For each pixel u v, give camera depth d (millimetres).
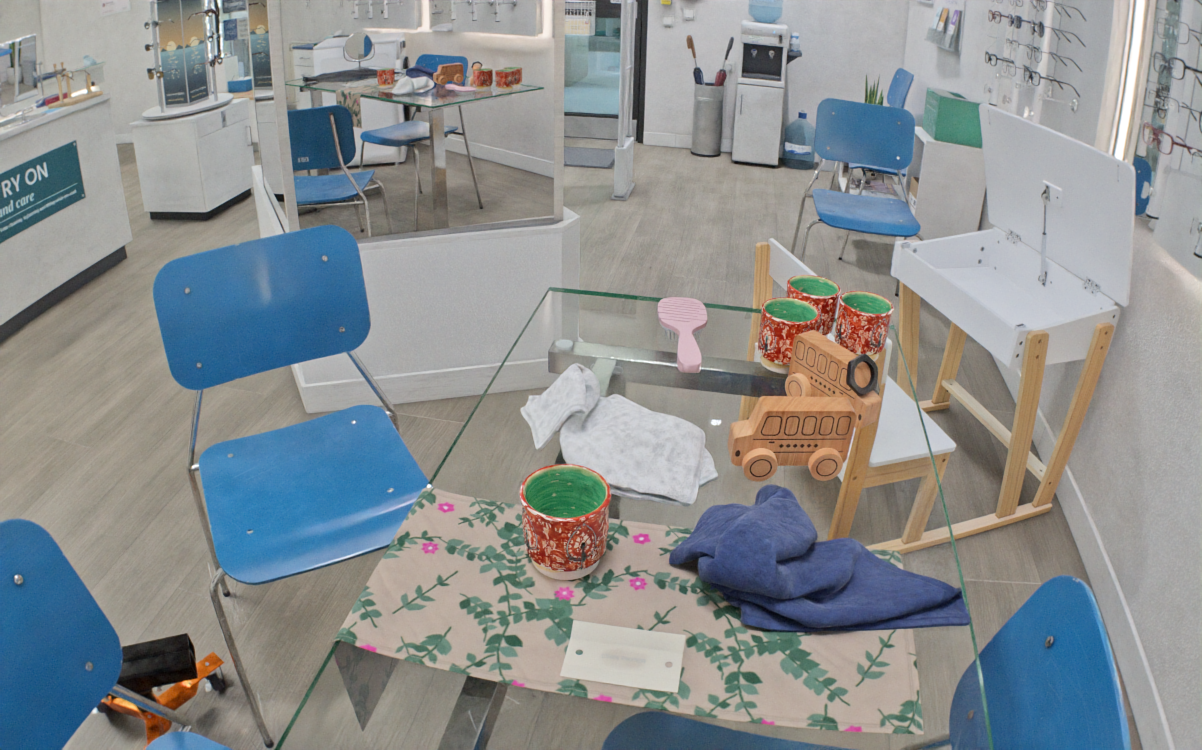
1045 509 1878
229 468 1317
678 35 4930
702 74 4887
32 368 2481
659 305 1208
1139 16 1488
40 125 2663
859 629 663
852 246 3668
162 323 1238
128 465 2002
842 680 613
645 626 677
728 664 636
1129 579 1448
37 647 629
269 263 1340
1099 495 1694
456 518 804
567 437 883
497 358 2378
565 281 2327
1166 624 1235
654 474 845
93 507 1821
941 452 1631
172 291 1243
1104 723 468
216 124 3826
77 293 3109
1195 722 1017
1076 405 1707
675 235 3700
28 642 619
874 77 4773
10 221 2594
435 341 2296
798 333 1043
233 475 1301
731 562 663
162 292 1230
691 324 1153
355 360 1475
